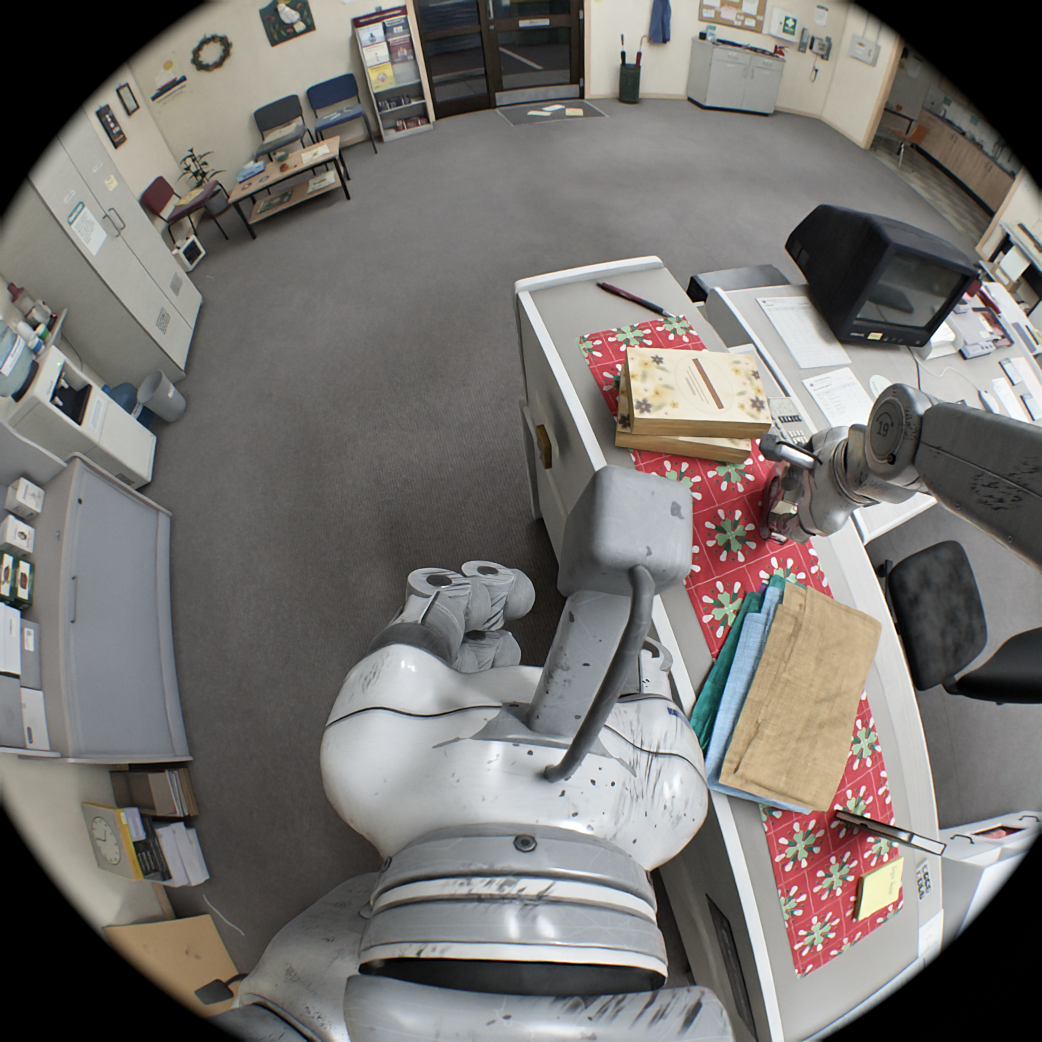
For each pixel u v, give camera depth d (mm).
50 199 806
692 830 92
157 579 1606
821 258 1041
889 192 2832
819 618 446
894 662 748
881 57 2022
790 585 479
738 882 369
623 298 693
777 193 2600
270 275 2458
